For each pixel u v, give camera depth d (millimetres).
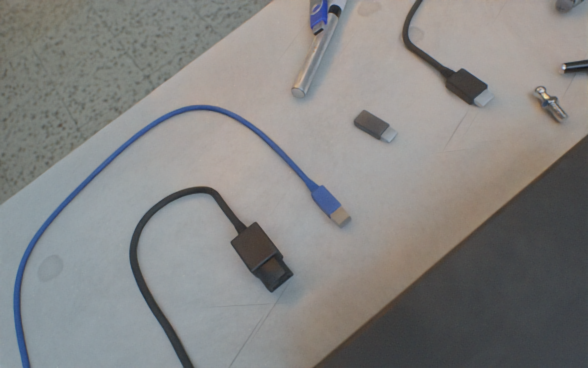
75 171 458
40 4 1945
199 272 372
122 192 430
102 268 397
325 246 354
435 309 226
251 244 349
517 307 217
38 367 370
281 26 475
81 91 1622
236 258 369
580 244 223
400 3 447
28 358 376
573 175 239
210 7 1648
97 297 386
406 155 371
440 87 392
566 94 360
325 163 388
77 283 397
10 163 1549
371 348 226
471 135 365
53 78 1696
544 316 213
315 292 340
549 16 397
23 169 1519
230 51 478
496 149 354
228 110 436
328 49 444
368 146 384
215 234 384
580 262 219
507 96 372
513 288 222
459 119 374
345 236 354
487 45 399
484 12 416
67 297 393
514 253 229
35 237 425
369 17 450
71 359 366
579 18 388
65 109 1601
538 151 345
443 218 340
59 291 398
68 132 1544
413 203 352
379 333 228
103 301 382
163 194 417
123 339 362
